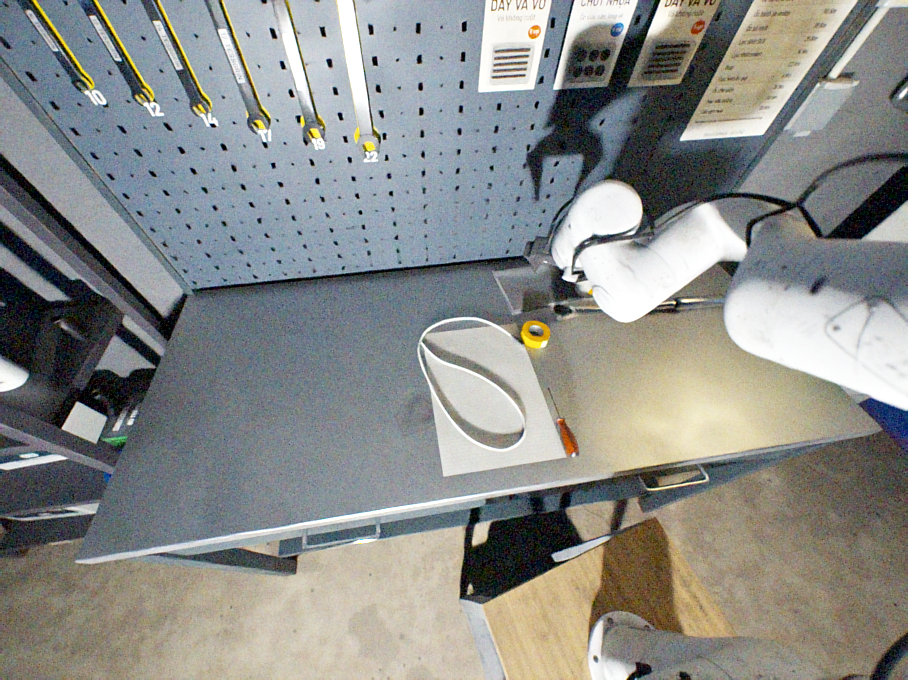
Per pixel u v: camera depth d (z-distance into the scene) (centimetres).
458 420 68.4
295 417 69.0
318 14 52.0
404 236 86.1
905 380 15.8
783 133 86.0
